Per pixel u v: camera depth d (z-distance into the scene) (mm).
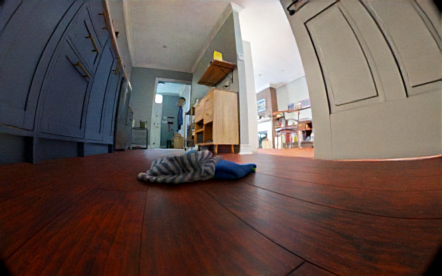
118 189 213
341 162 462
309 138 3685
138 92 3708
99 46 600
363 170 261
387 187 113
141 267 58
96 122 787
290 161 697
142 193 215
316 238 82
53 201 90
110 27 625
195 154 319
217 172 356
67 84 388
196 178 297
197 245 95
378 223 58
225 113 1716
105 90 888
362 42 336
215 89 1689
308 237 88
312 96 650
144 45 2936
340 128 500
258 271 61
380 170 210
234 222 137
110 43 751
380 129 314
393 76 232
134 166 506
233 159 962
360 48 352
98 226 89
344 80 468
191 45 3175
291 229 108
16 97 107
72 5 206
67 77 376
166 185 283
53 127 316
